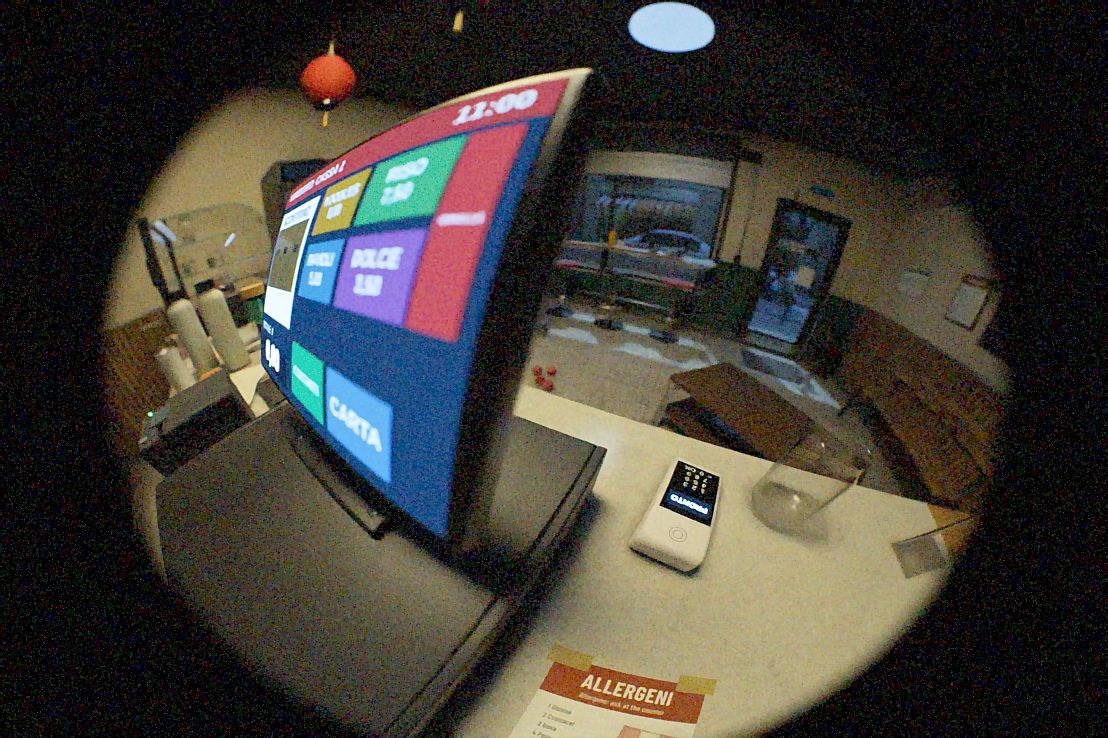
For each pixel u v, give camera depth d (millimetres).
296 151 1178
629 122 2245
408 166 90
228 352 438
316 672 57
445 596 132
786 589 179
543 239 77
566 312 3542
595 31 730
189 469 144
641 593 205
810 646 109
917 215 1018
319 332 131
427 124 88
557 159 69
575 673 132
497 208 76
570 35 790
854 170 1360
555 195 73
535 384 2097
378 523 163
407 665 82
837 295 2225
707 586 204
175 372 305
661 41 699
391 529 170
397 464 109
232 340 442
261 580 96
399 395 102
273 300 183
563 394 2008
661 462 369
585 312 3657
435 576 144
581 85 60
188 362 471
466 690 109
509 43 878
